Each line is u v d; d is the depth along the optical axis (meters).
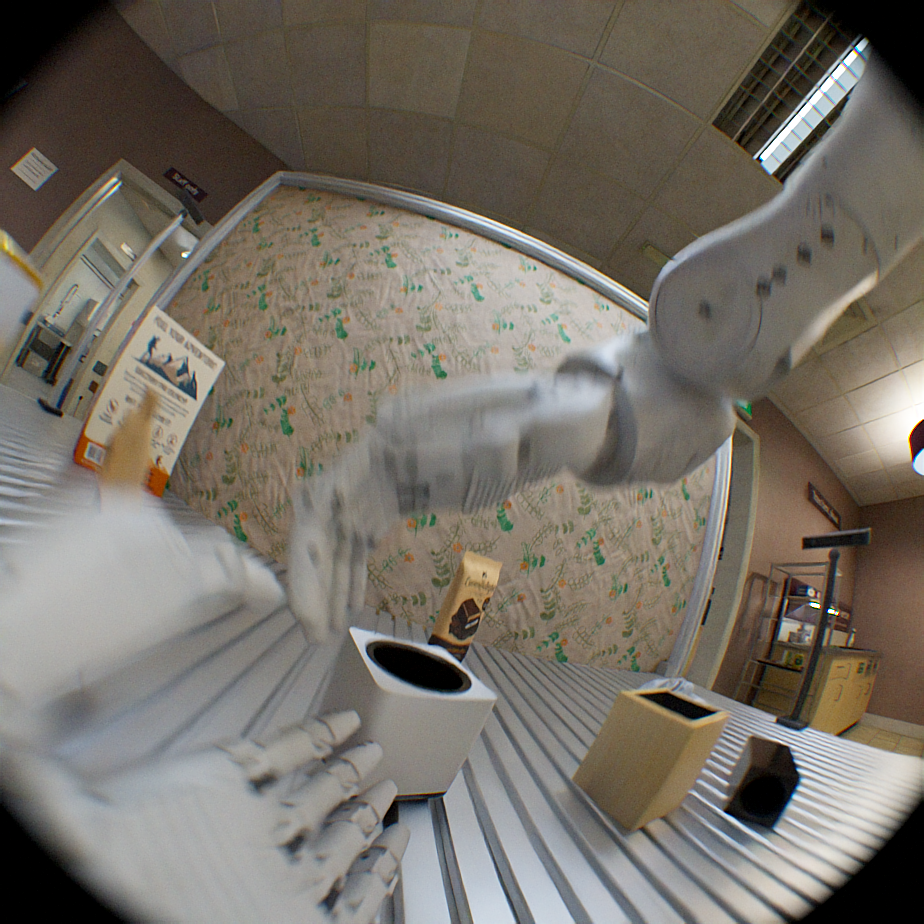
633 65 0.587
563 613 0.633
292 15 0.488
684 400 0.155
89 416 0.297
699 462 0.182
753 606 1.546
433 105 1.118
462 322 0.741
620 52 0.550
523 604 0.624
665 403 0.152
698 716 0.163
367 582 0.582
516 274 0.810
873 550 1.757
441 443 0.085
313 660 0.267
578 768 0.175
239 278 0.667
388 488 0.134
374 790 0.081
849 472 1.936
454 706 0.139
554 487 0.691
